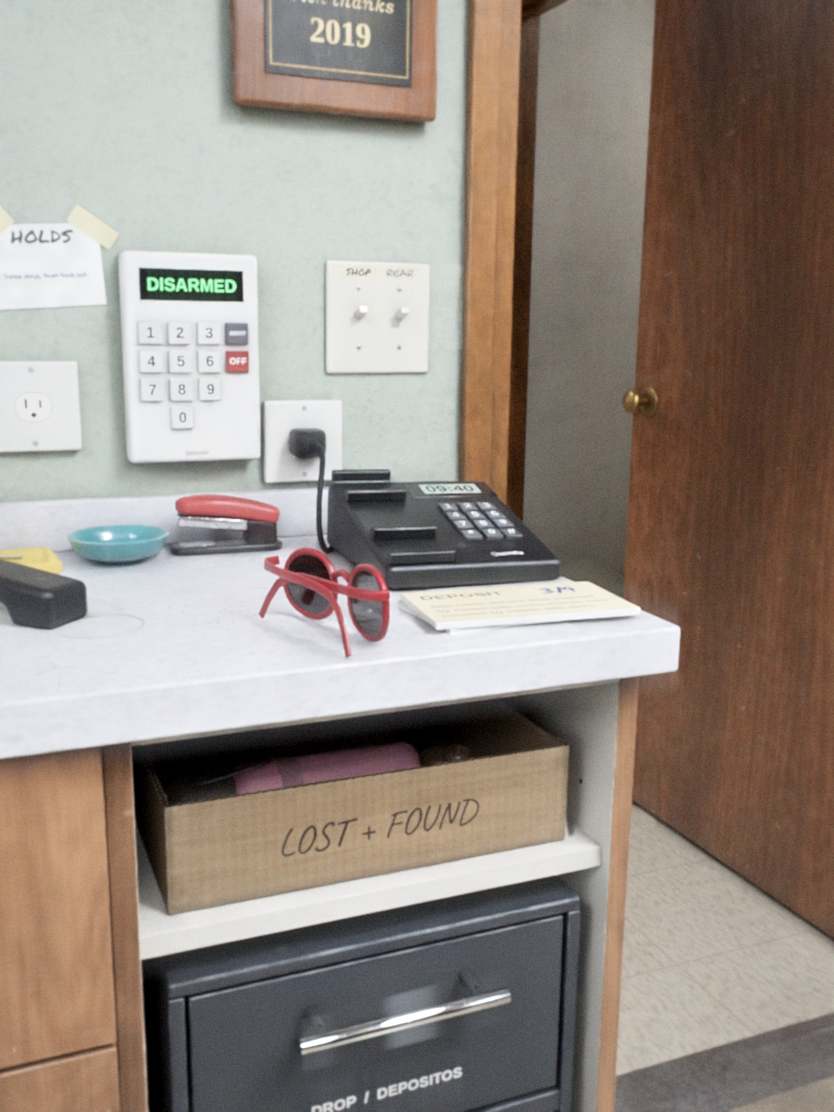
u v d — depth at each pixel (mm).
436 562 923
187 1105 798
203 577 960
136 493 1090
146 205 1040
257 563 1019
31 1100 718
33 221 1005
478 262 1164
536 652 777
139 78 1015
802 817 2077
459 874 853
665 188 2322
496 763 867
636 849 2385
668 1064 1689
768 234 2048
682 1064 1689
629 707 869
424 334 1168
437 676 750
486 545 969
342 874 833
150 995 869
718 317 2195
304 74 1046
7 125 981
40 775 678
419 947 853
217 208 1066
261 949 820
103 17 994
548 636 792
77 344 1041
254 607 862
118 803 722
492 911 877
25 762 673
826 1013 1822
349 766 945
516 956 890
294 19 1033
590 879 924
